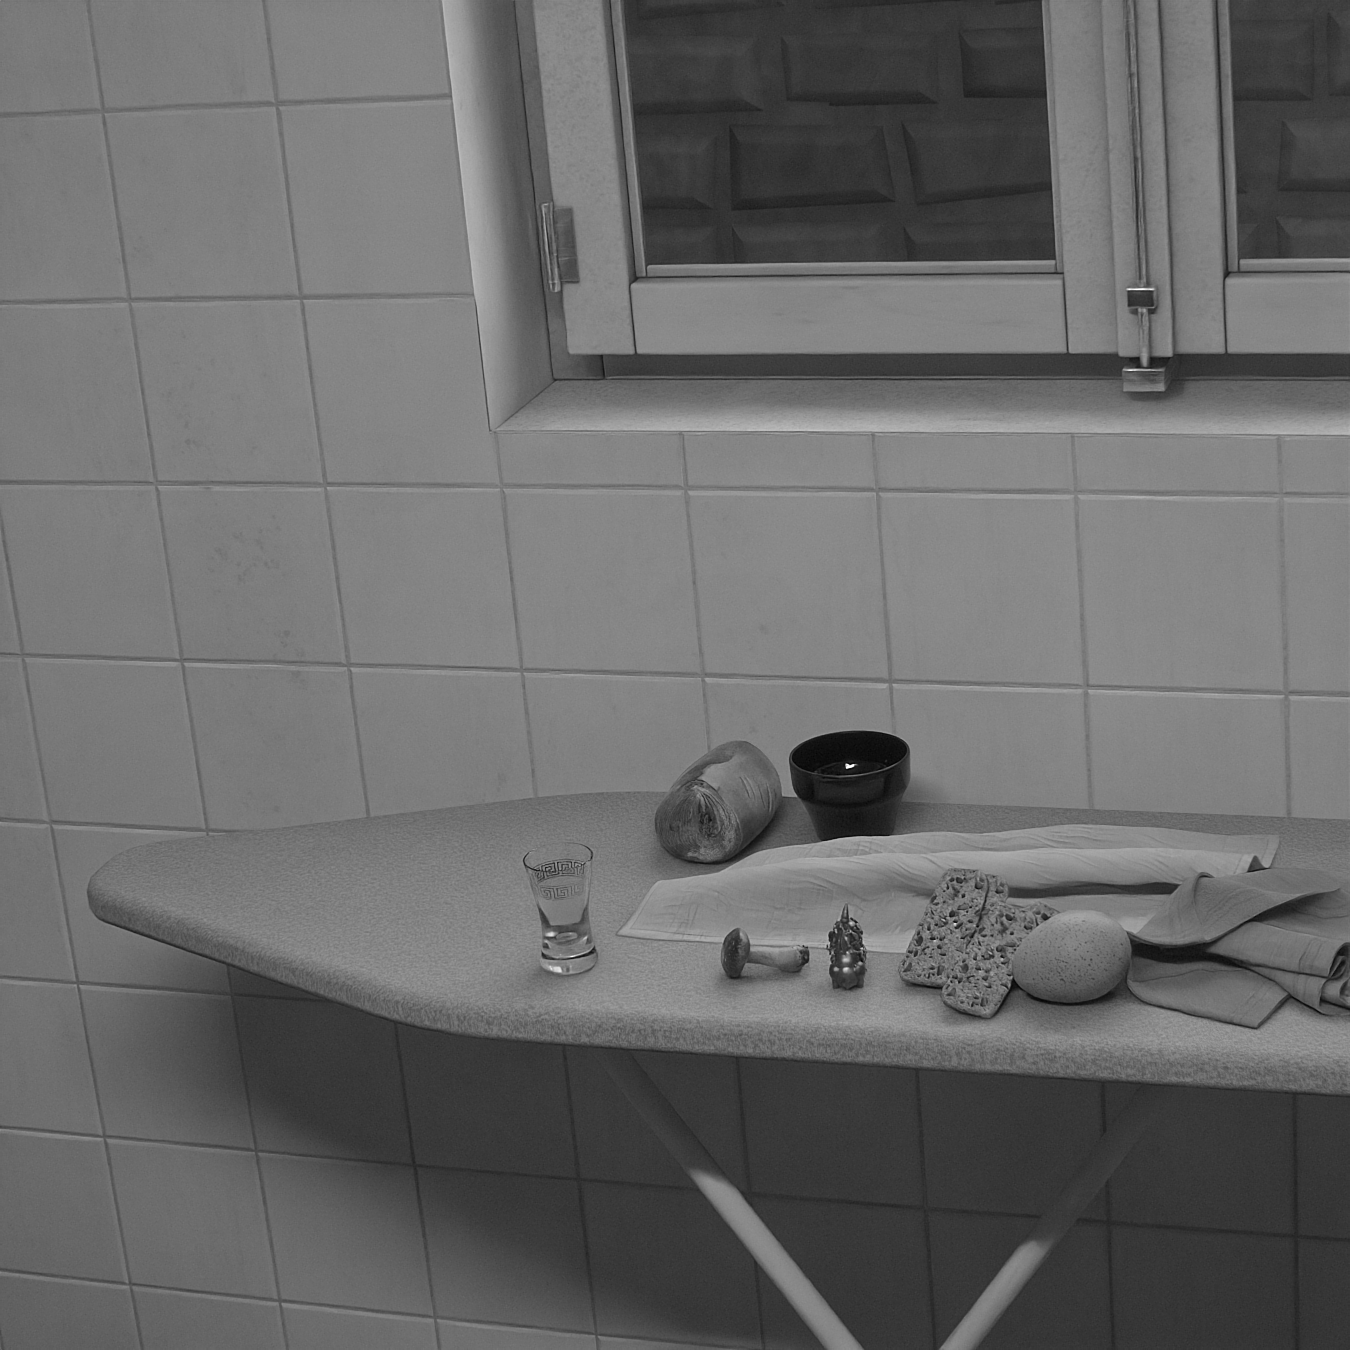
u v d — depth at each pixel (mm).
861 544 2404
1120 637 2364
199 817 2680
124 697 2662
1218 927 2077
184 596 2608
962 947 2111
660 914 2228
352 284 2461
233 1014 2743
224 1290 2853
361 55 2391
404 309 2454
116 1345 2918
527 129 2522
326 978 2224
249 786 2654
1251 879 2148
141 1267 2874
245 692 2622
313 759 2624
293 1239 2808
